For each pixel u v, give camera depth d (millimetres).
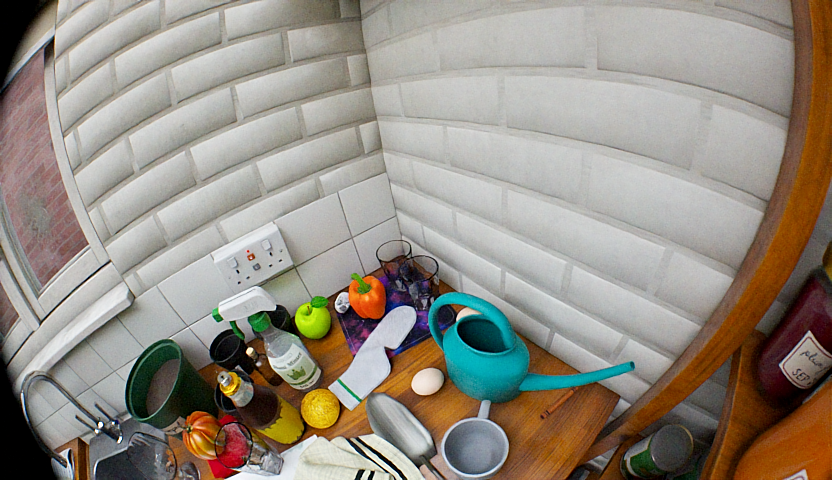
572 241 309
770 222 101
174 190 306
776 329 87
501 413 349
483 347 447
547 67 238
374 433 332
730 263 159
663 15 126
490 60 282
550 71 238
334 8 383
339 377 421
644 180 211
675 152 176
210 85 295
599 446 337
